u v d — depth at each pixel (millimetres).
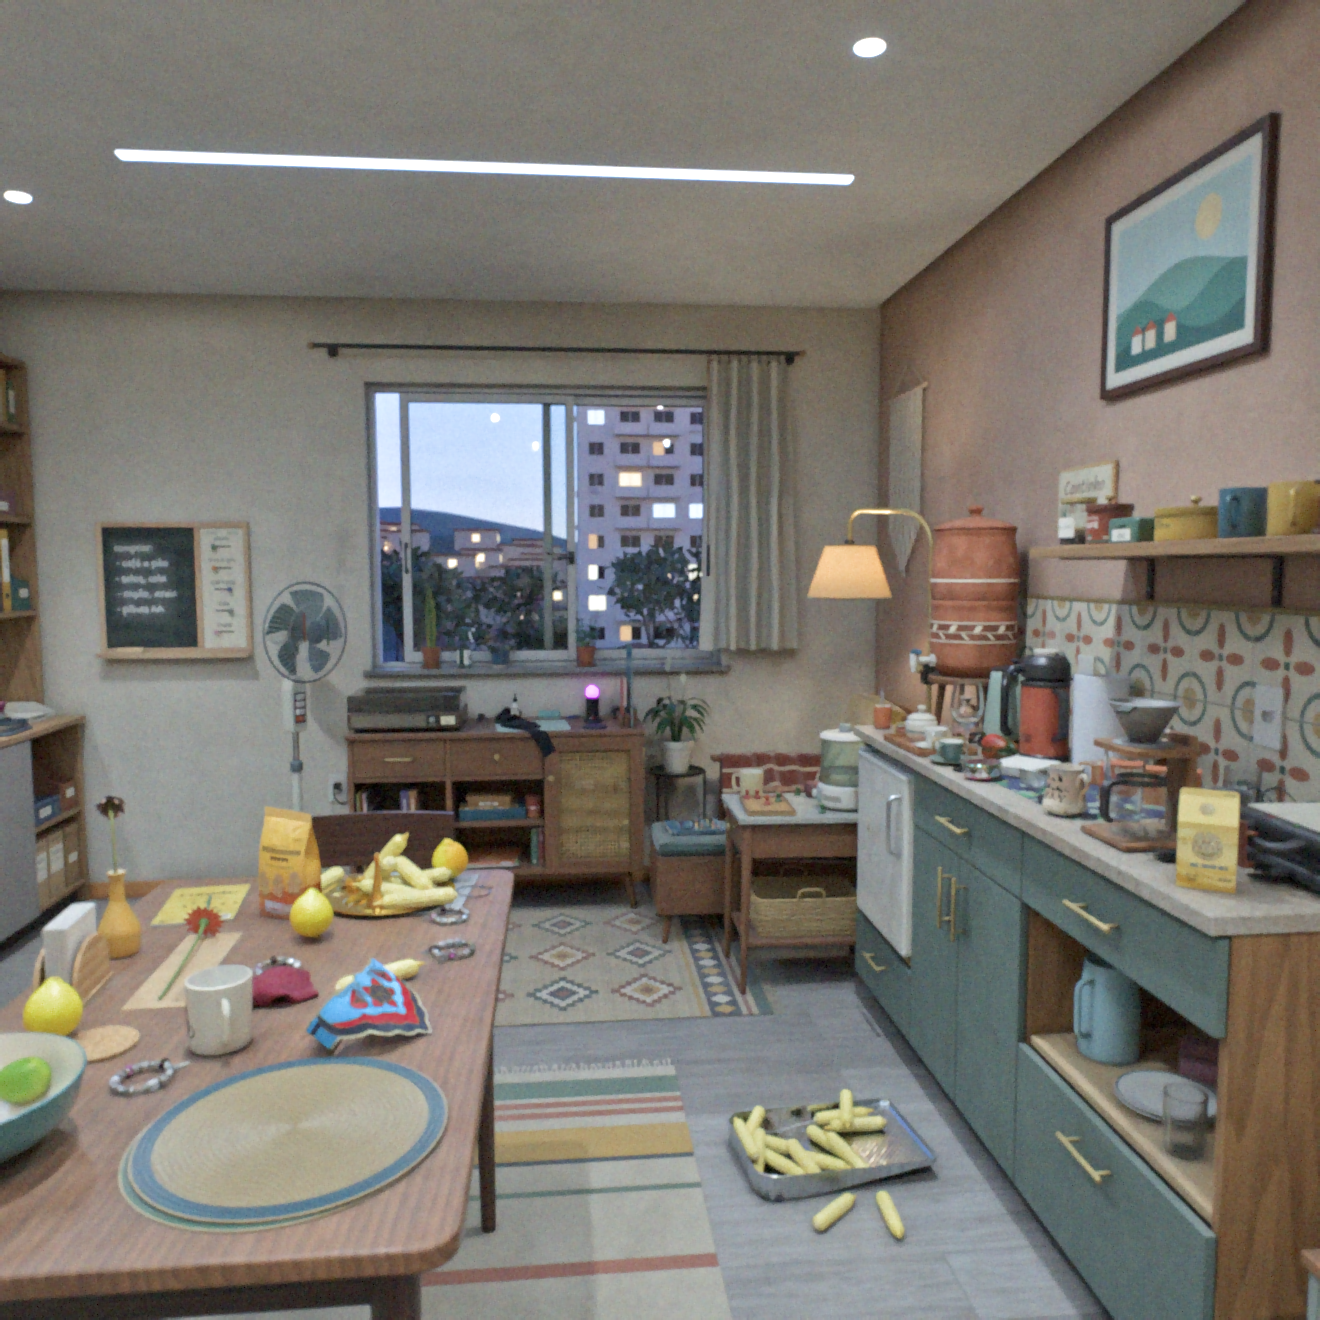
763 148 2708
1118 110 2534
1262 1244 1499
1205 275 2181
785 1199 2224
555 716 4329
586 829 4040
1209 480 2195
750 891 3418
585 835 4040
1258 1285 1503
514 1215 2172
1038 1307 1902
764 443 4352
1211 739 2182
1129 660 2494
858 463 4458
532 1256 2042
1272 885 1582
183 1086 1235
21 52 2195
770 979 3421
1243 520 1803
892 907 2858
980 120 2543
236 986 1313
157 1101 1200
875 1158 2342
